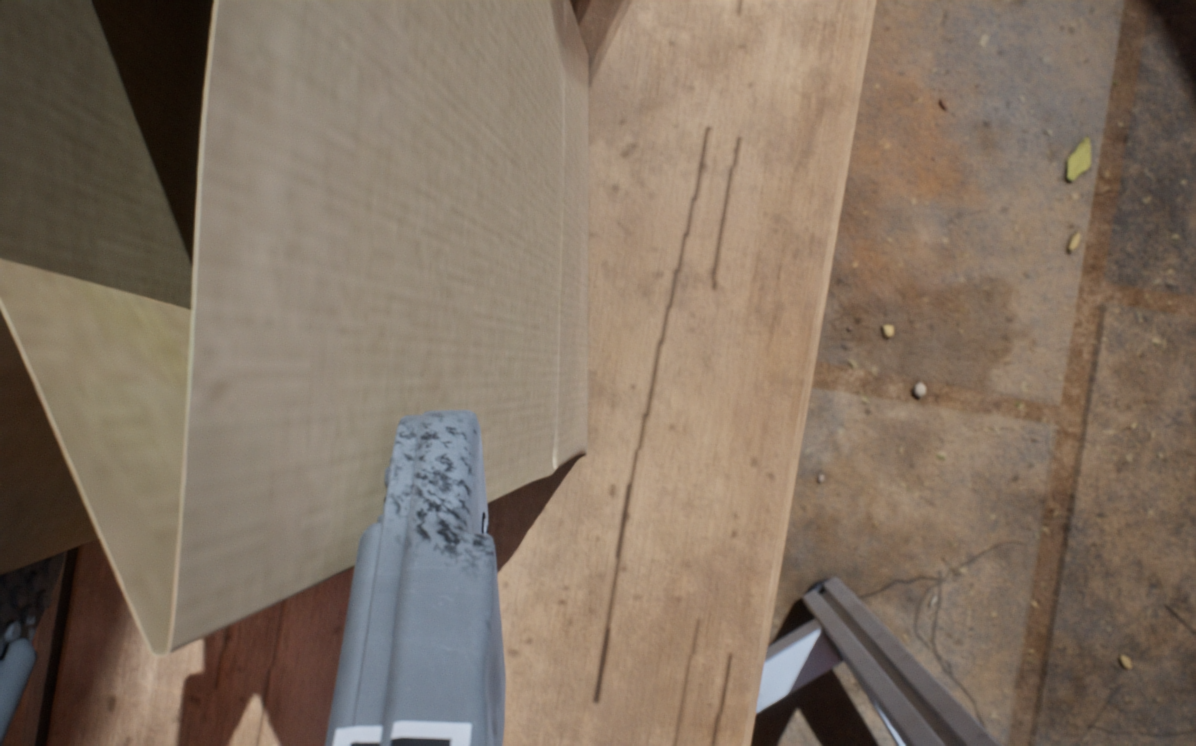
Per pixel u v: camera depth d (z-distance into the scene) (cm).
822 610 98.7
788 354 34.1
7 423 12.0
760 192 34.1
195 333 9.9
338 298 13.2
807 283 34.1
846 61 34.0
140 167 18.6
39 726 35.2
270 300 11.4
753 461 34.2
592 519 34.3
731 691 34.2
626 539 34.3
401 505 13.6
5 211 14.0
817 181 34.1
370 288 14.2
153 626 10.1
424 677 11.6
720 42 34.1
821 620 96.2
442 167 17.0
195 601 10.2
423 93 15.9
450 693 11.5
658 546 34.2
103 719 34.7
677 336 34.2
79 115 16.2
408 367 16.0
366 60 13.5
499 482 22.1
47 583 15.7
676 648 34.2
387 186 14.6
